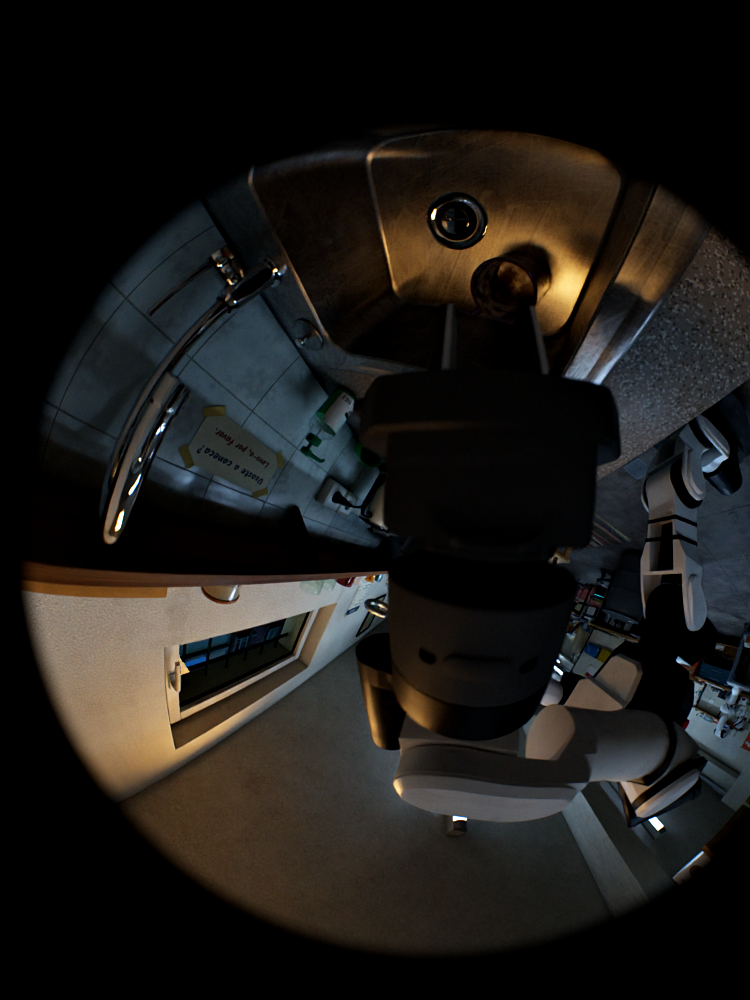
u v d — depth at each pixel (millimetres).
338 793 477
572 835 365
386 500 74
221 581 190
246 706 533
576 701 385
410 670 69
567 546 65
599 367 116
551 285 134
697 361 50
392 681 91
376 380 65
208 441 205
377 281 188
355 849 241
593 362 116
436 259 149
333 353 247
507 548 62
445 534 67
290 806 307
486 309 166
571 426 56
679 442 343
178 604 234
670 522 380
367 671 98
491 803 54
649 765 62
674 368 70
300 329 194
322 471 528
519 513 66
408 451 69
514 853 307
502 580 64
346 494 643
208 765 234
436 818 505
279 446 356
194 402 151
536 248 92
